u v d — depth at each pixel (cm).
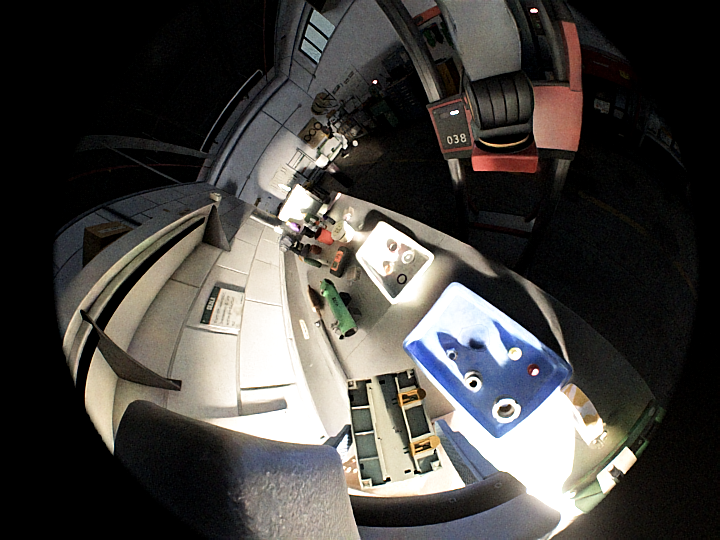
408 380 14.4
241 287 53.0
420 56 16.8
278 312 58.9
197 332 24.5
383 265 45.5
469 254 30.1
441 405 22.1
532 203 77.8
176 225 22.8
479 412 16.7
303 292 78.4
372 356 37.4
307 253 89.9
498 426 13.2
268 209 488.0
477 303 24.9
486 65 8.0
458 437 6.9
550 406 9.2
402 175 194.2
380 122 285.8
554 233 63.2
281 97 275.8
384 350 35.8
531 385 13.3
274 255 97.6
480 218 90.1
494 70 8.3
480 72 9.8
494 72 8.7
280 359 40.7
